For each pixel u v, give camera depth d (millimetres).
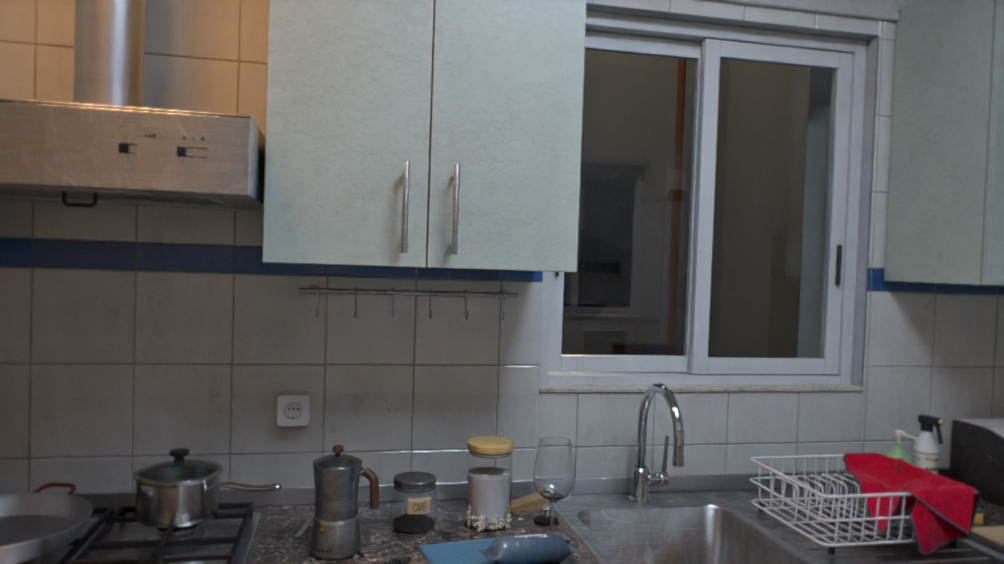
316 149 1375
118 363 1628
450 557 1419
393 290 1695
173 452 1458
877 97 1995
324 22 1370
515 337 1810
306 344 1708
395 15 1396
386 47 1395
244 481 1690
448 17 1417
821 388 1983
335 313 1719
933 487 1549
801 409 1979
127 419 1634
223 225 1662
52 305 1596
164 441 1652
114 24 1393
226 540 1394
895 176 1980
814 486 1976
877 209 2007
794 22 1937
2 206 1569
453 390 1783
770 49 1982
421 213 1419
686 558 1773
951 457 2012
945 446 2077
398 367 1754
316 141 1374
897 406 2040
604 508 1739
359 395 1737
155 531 1485
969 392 2087
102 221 1611
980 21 1727
